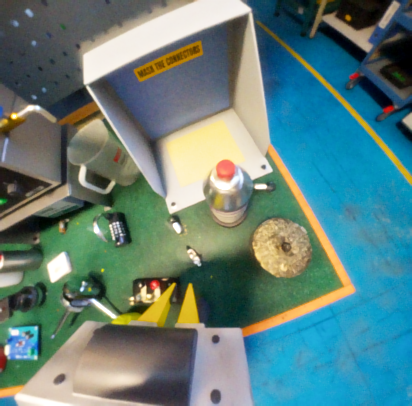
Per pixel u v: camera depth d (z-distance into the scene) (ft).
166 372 0.238
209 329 0.367
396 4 2.807
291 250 0.766
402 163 3.262
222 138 1.223
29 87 1.061
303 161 3.690
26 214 0.899
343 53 4.445
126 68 0.755
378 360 2.411
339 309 2.761
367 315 2.643
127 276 1.071
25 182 0.743
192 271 1.010
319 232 0.945
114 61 0.622
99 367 0.243
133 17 1.054
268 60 4.834
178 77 0.899
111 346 0.270
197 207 1.125
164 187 1.192
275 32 5.214
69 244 1.225
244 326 0.874
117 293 1.049
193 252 1.005
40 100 1.170
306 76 4.400
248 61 0.763
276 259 0.768
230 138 1.211
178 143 1.281
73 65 1.064
